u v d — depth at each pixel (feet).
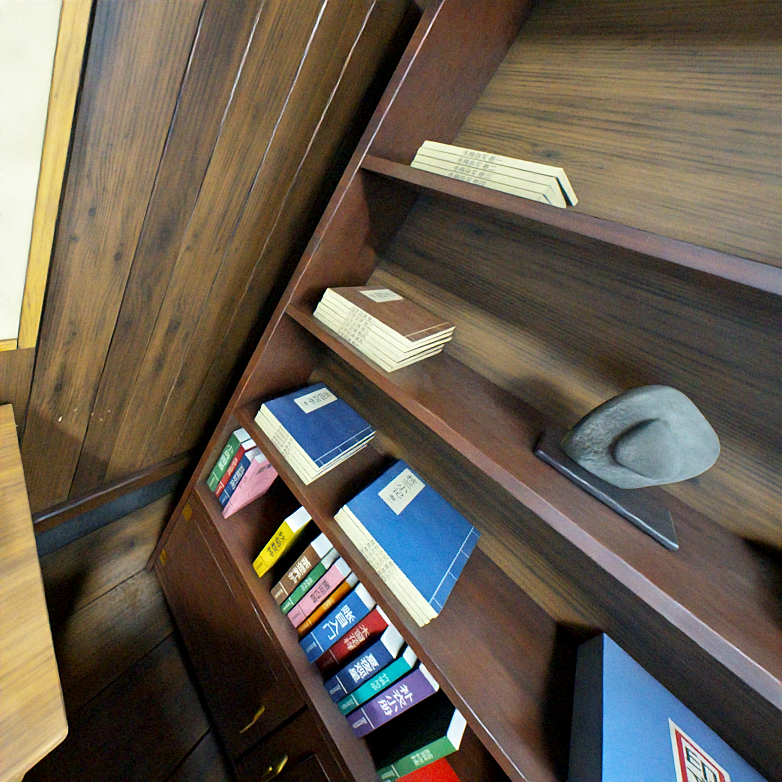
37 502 2.933
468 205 1.797
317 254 2.086
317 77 2.212
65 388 2.404
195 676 3.060
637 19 1.700
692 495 1.553
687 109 1.581
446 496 2.306
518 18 1.962
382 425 2.648
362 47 2.290
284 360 2.652
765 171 1.428
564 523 1.216
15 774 0.992
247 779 2.421
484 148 2.175
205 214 2.291
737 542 1.414
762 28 1.438
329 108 2.416
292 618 2.326
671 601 1.036
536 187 1.343
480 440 1.477
